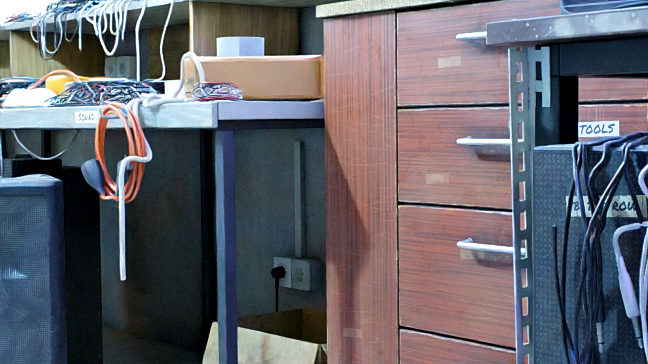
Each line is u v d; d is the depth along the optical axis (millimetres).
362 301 2334
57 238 2631
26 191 2601
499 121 2022
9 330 2632
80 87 2908
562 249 1203
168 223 3880
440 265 2153
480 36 2000
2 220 2602
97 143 2529
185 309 3819
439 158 2143
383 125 2261
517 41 1399
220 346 2332
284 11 3224
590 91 1866
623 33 1280
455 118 2106
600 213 1153
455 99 2104
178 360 3638
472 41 2065
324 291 3234
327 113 2396
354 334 2358
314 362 2583
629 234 1148
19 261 2648
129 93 2628
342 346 2391
